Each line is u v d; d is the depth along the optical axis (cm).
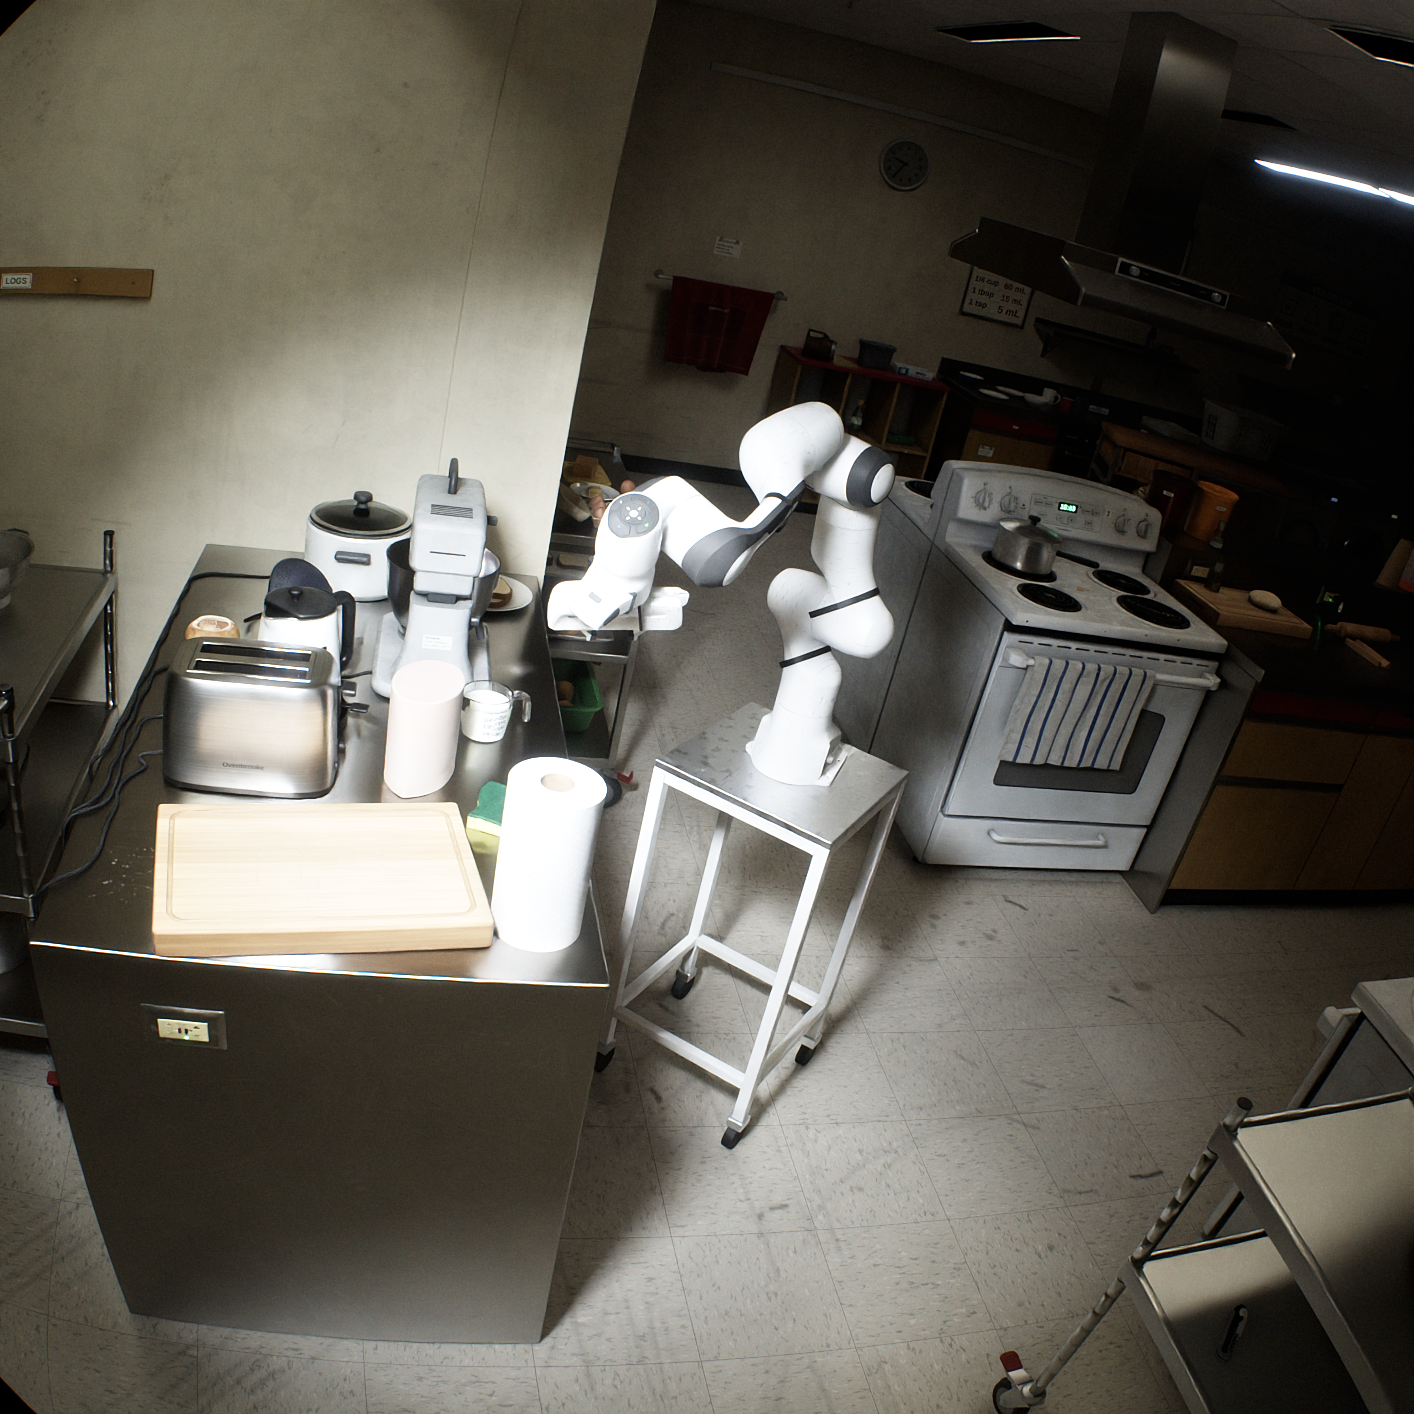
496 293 236.1
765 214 625.6
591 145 224.7
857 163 620.5
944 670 359.1
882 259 651.8
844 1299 215.0
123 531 241.6
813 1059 278.1
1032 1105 277.3
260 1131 151.9
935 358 688.7
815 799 222.3
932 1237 233.7
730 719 244.1
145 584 248.8
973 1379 200.9
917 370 659.7
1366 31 215.4
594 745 350.5
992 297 675.0
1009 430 652.8
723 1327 203.7
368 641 222.2
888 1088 273.9
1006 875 372.5
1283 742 344.6
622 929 241.1
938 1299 218.5
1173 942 356.2
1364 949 374.3
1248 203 673.8
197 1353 167.8
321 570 230.6
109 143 198.9
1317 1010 335.9
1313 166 514.1
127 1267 162.8
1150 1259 167.8
